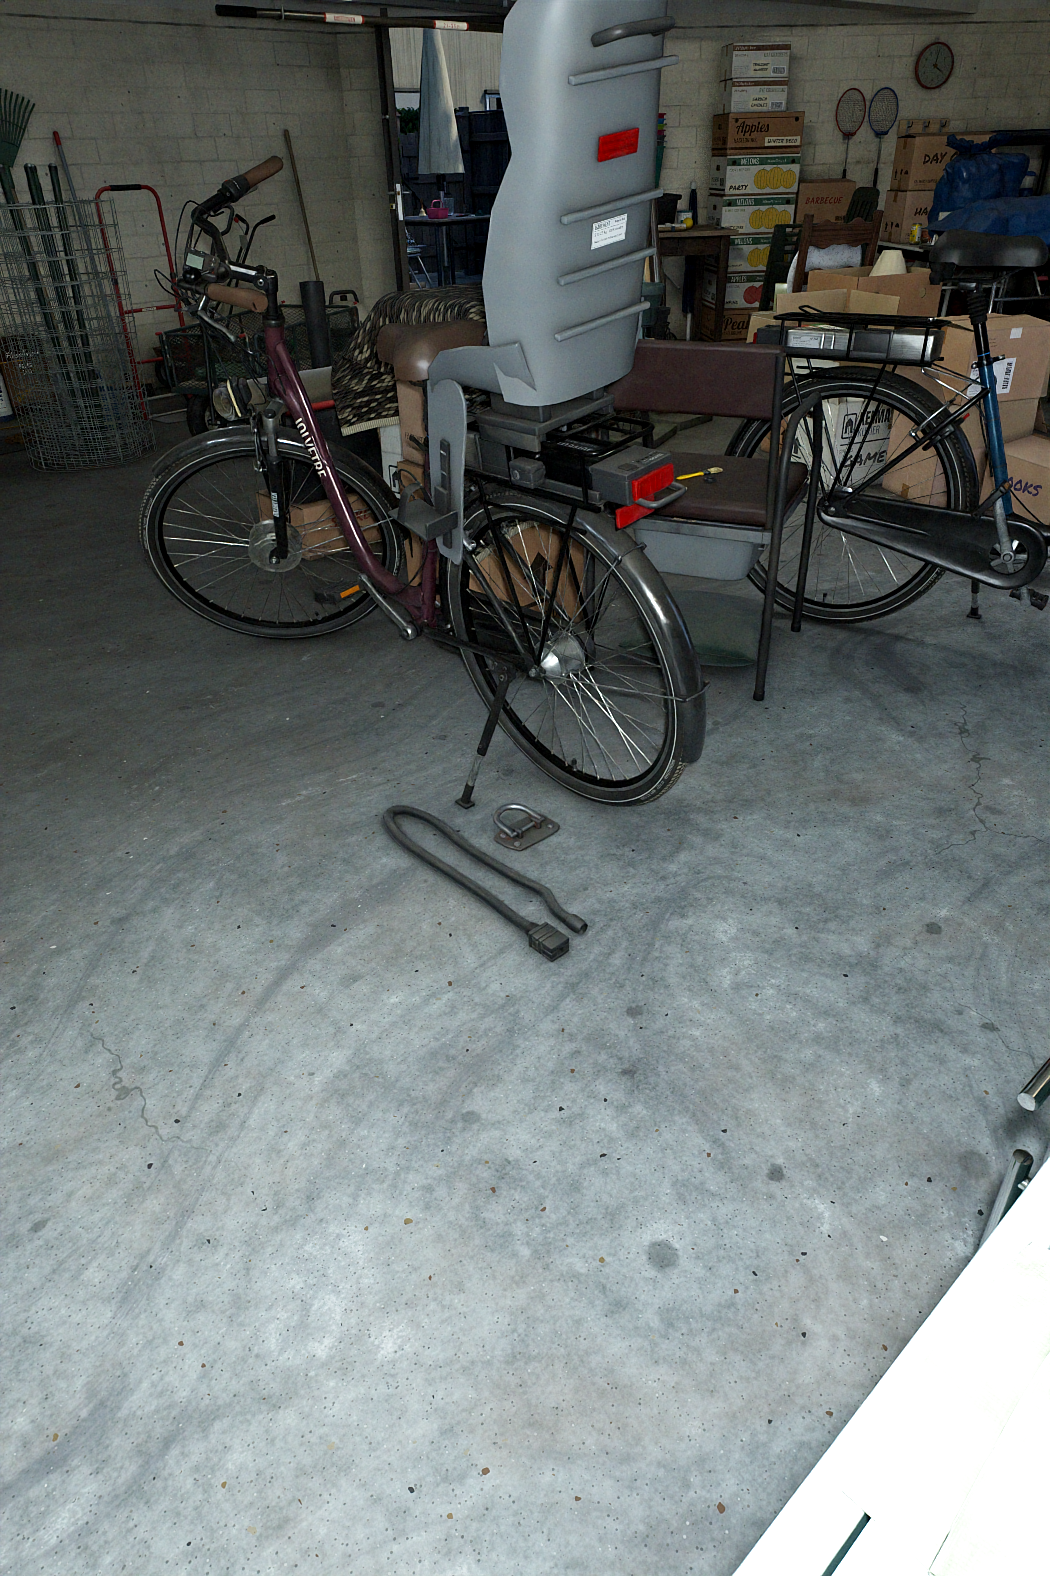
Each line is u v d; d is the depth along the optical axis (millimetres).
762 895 1926
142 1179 1420
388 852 2075
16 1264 1315
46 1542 1048
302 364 4995
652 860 2030
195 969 1788
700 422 5236
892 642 2890
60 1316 1254
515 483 1718
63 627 3134
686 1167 1415
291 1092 1546
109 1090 1558
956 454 2621
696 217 7156
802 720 2510
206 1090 1554
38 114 5496
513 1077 1561
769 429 2858
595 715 2559
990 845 2045
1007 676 2689
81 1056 1619
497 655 2105
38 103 5477
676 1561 1020
